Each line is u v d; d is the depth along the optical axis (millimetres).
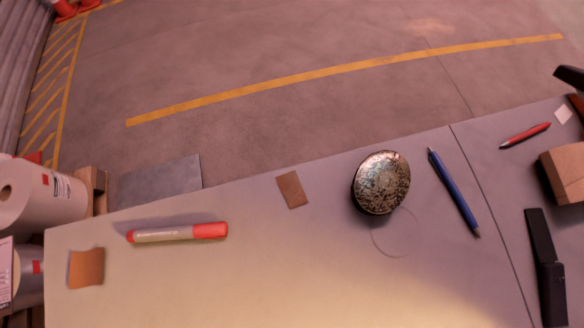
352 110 1419
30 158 1370
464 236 259
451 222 266
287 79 1515
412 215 271
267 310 241
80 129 1452
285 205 281
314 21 1707
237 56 1604
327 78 1509
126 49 1698
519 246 250
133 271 258
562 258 240
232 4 1819
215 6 1820
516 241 252
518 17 1743
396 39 1625
